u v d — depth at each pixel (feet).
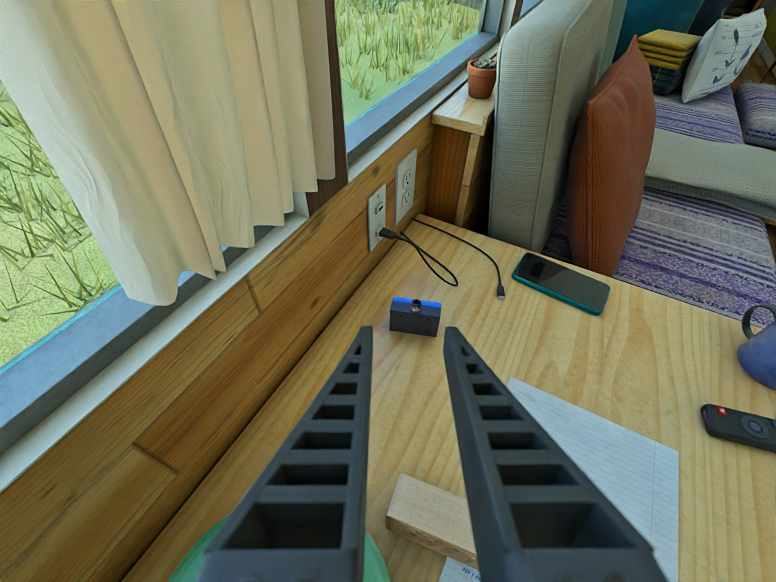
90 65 0.560
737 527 1.283
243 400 1.415
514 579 0.199
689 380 1.664
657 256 2.902
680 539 1.256
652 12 5.327
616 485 1.363
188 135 0.669
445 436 1.472
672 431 1.506
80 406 0.846
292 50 0.837
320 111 1.004
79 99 0.505
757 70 10.604
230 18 0.683
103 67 0.559
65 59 0.473
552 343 1.782
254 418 1.504
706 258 2.899
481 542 0.258
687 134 4.376
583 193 2.156
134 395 0.943
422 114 1.946
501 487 0.242
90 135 0.540
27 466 0.760
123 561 1.141
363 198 1.678
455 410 0.356
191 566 0.961
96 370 0.894
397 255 2.176
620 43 5.651
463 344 0.387
